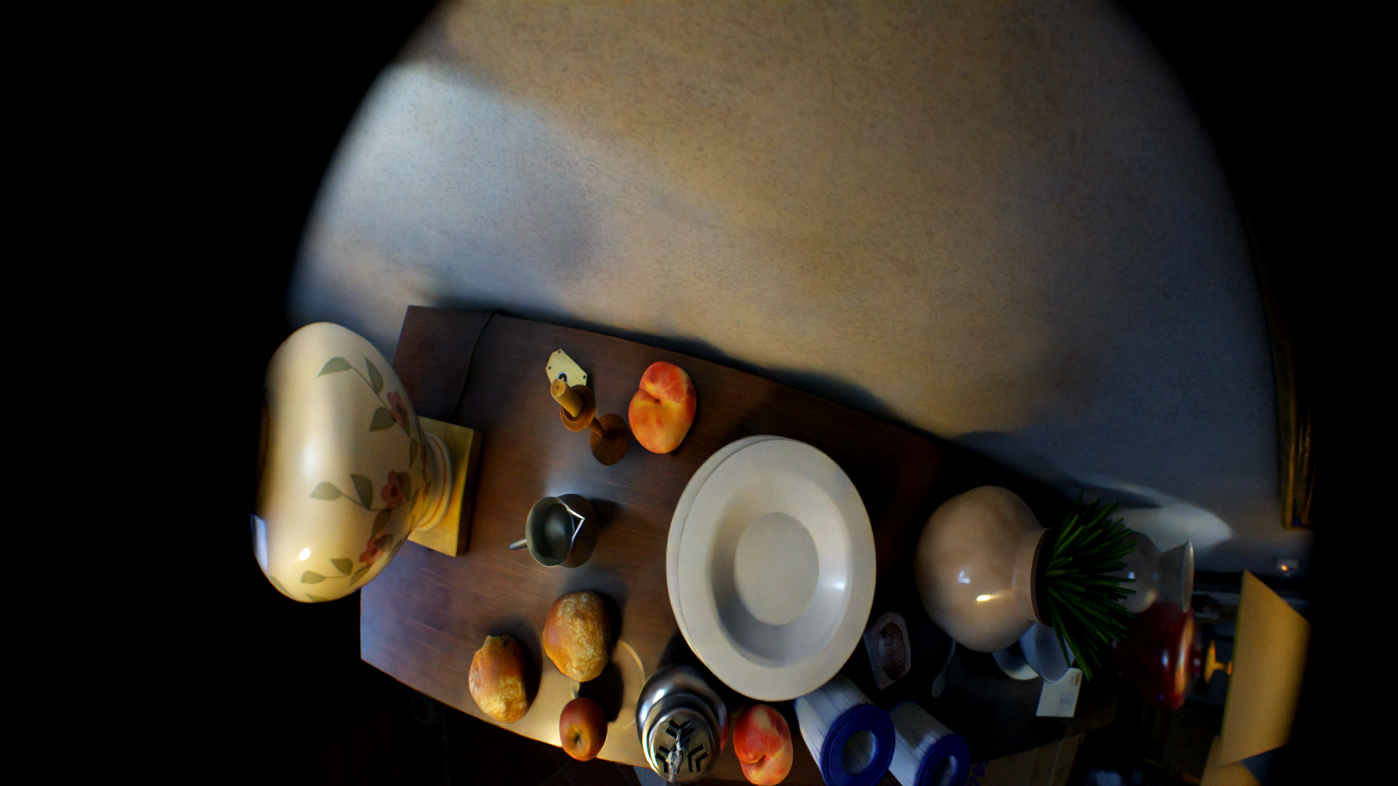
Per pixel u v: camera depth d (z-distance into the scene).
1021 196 0.165
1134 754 1.421
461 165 0.172
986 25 0.088
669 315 0.416
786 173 0.207
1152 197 0.111
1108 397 0.310
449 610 0.362
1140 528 0.713
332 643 0.565
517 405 0.400
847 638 0.376
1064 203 0.153
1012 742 0.634
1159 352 0.210
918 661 0.561
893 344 0.382
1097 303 0.209
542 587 0.408
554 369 0.401
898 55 0.118
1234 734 0.303
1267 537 0.375
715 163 0.205
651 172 0.213
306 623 0.452
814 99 0.152
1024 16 0.076
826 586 0.394
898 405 0.532
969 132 0.143
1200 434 0.266
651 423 0.383
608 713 0.427
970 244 0.220
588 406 0.306
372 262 0.248
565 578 0.418
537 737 0.395
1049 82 0.097
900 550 0.553
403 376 0.338
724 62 0.136
